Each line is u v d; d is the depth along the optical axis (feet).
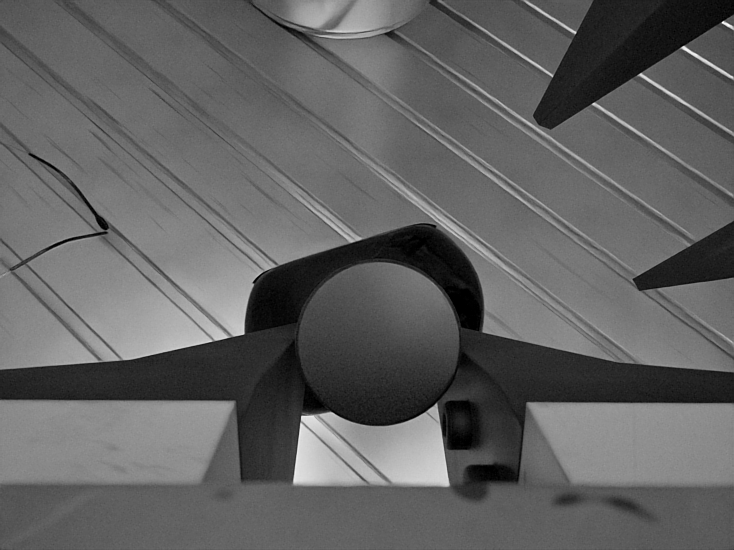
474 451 0.218
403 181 1.410
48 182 1.378
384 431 1.161
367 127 1.466
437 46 1.597
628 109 1.555
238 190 1.363
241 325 1.229
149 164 1.420
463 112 1.509
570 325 1.286
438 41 1.605
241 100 1.471
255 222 1.332
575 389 0.177
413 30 1.614
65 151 1.371
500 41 1.626
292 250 1.310
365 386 0.222
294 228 1.333
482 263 1.332
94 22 1.552
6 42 1.540
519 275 1.344
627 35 0.315
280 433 0.233
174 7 1.589
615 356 1.305
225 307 1.243
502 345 0.264
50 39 1.505
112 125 1.425
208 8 1.591
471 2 1.677
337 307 0.223
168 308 1.232
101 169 1.358
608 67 0.338
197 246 1.296
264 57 1.534
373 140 1.451
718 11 0.331
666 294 1.335
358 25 1.521
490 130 1.491
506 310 1.289
